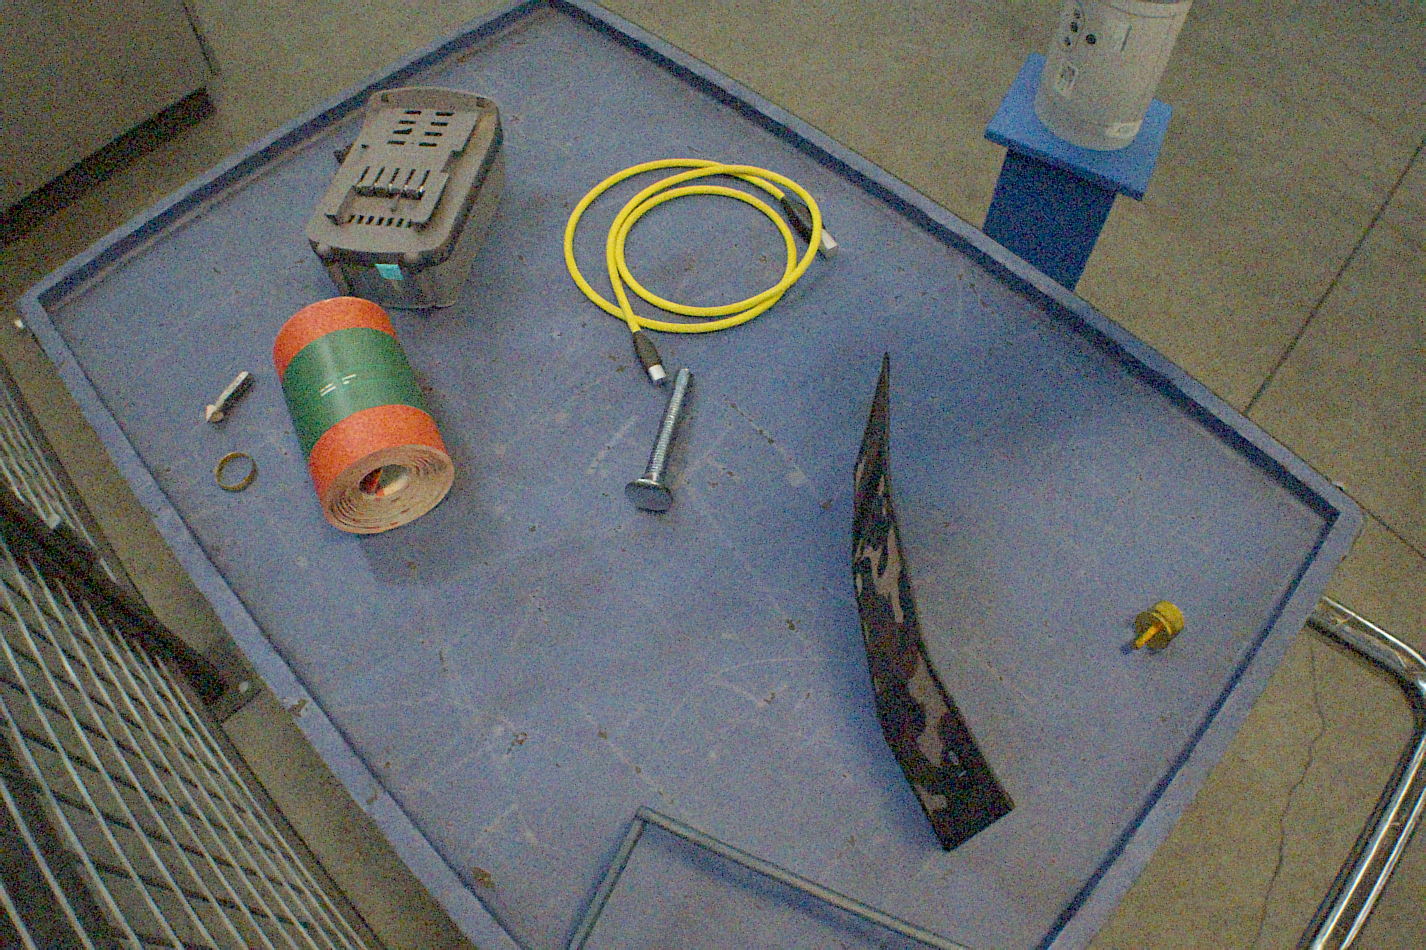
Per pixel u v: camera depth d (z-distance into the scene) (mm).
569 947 310
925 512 430
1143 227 1564
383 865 1037
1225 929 987
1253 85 1808
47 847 403
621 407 459
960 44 1831
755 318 487
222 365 474
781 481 438
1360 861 333
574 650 396
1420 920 974
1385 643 388
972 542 422
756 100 558
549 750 374
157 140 1676
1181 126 1718
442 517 428
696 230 520
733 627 402
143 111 1595
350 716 380
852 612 405
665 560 417
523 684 388
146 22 1485
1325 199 1626
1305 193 1632
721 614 405
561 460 443
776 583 412
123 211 1597
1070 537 423
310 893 792
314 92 1758
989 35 1853
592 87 587
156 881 501
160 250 519
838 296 495
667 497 417
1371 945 964
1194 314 1463
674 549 420
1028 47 1835
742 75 1761
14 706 1119
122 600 903
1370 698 1126
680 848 355
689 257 509
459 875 345
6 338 1446
